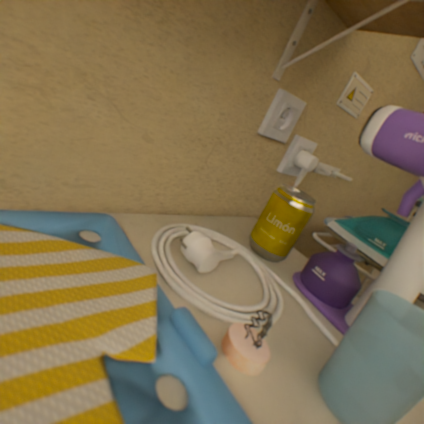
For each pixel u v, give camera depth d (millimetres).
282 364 262
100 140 349
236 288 345
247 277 378
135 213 436
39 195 338
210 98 414
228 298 321
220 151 477
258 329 293
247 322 286
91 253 285
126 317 229
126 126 360
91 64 303
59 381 168
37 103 291
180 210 490
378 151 348
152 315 239
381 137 341
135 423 167
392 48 638
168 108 382
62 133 320
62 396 162
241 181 549
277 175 612
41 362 173
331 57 528
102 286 249
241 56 410
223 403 199
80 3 272
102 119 338
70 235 304
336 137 683
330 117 624
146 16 311
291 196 420
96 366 186
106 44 302
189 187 476
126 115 353
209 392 203
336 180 800
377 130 344
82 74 303
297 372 260
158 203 453
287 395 233
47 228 299
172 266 327
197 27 351
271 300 342
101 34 295
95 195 381
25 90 280
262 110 489
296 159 596
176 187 459
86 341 199
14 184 316
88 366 184
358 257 381
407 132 322
